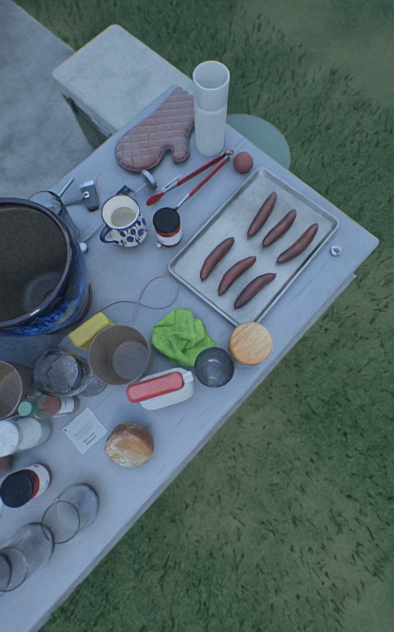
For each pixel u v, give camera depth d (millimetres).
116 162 796
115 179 785
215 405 662
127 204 676
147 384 398
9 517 621
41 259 674
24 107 1746
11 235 607
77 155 1672
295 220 751
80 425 655
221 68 641
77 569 600
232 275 690
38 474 592
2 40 1854
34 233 616
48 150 1682
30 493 557
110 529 614
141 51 1310
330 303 1472
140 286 722
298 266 725
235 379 673
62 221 521
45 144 1690
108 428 655
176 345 671
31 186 1635
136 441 573
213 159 765
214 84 680
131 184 781
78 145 1685
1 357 687
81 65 1301
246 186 768
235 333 540
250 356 530
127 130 816
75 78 1287
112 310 711
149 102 1255
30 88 1774
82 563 602
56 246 642
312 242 738
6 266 641
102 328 629
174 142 774
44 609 588
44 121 1723
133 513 622
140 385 398
